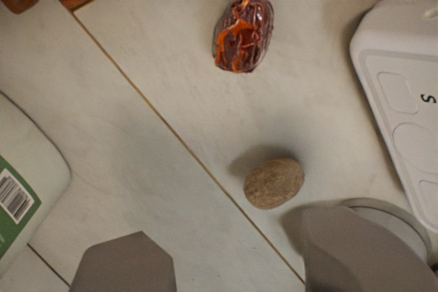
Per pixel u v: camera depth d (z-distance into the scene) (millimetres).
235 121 482
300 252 536
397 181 464
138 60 480
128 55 480
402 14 371
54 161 557
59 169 560
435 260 493
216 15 437
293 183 463
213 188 528
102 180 567
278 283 566
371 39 370
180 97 486
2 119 538
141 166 541
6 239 523
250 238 546
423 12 366
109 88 505
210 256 575
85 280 221
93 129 535
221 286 594
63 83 518
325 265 222
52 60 508
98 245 242
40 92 532
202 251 575
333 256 217
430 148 391
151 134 517
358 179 474
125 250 235
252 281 576
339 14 407
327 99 445
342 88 436
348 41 415
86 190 581
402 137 399
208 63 461
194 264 589
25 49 511
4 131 537
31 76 525
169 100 491
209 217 548
